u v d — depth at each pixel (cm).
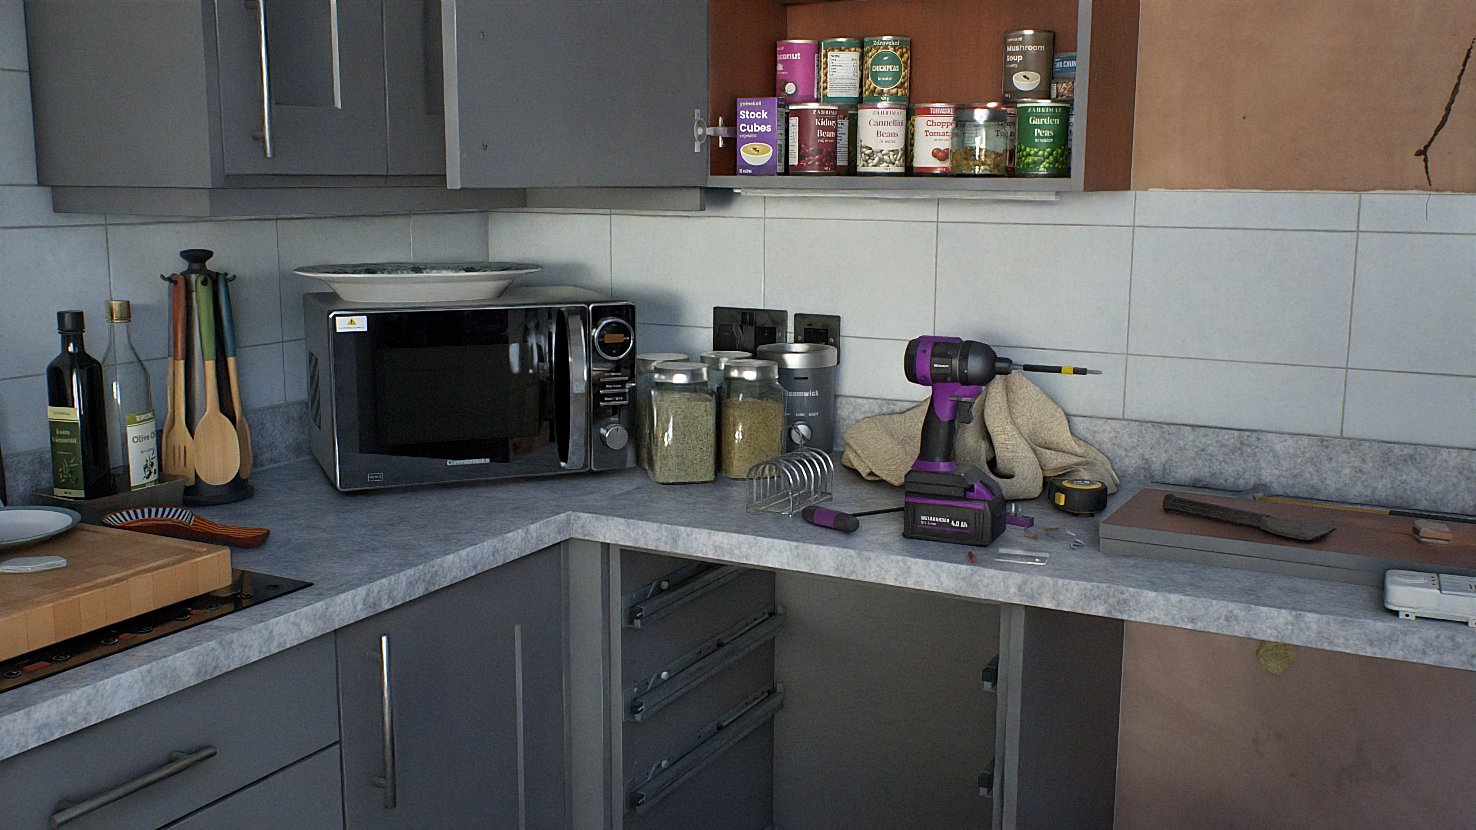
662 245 256.5
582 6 183.6
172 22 172.7
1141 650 227.7
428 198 213.4
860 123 214.5
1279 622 157.2
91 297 197.2
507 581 191.1
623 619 204.3
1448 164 197.0
